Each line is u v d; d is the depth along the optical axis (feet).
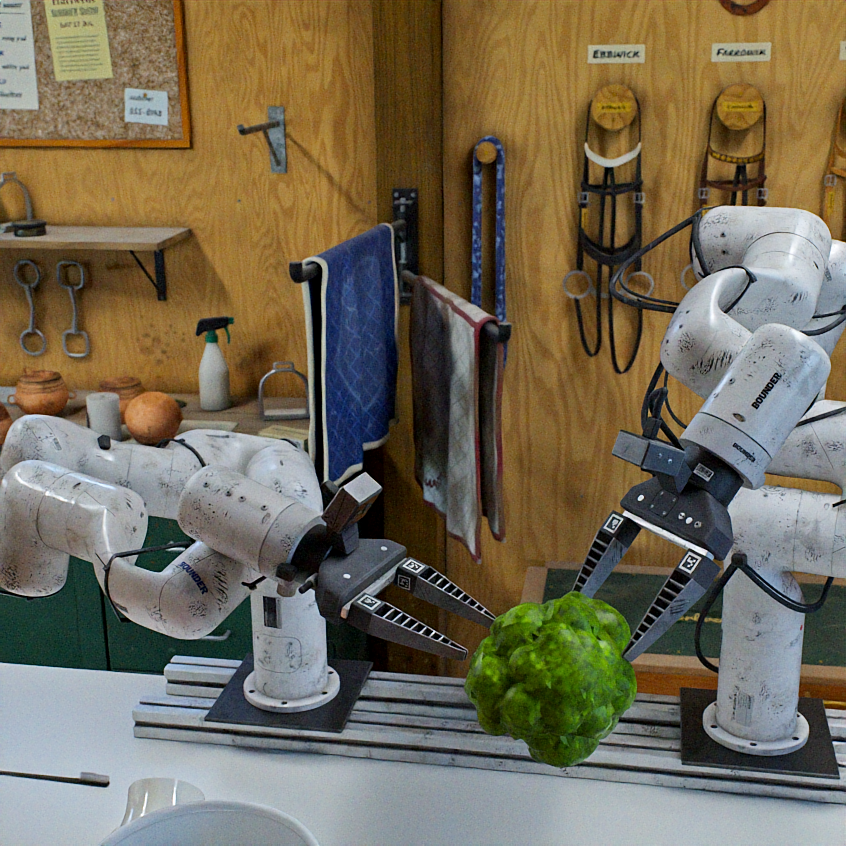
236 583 3.956
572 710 3.320
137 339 10.935
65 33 10.215
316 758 5.213
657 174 9.802
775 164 9.638
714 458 3.501
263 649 5.271
